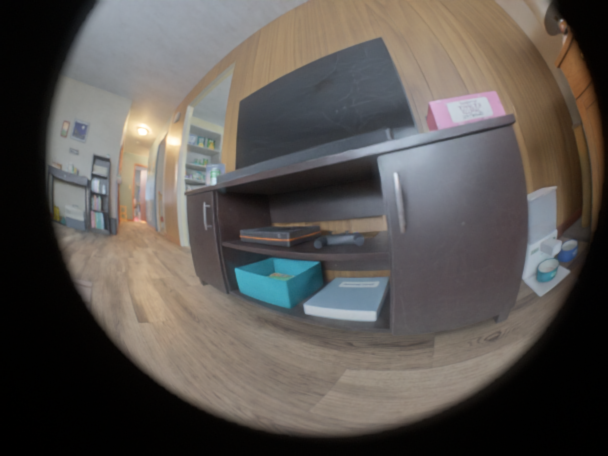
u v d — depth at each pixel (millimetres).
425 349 236
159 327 222
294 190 970
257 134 984
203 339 284
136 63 1300
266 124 963
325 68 850
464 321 228
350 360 273
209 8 1162
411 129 620
